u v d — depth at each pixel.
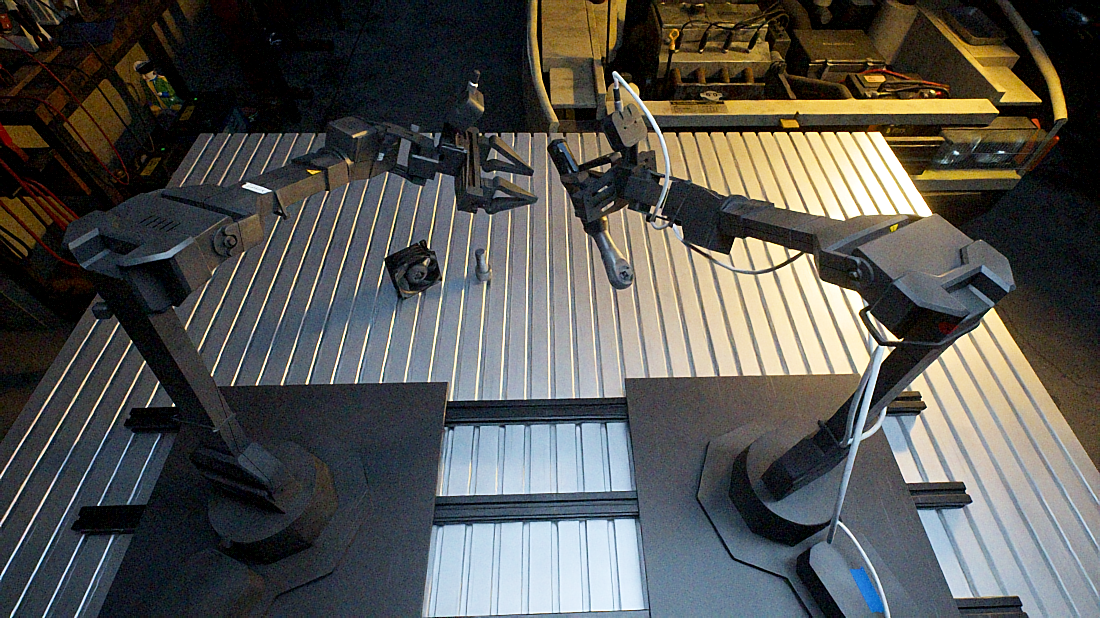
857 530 0.712
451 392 0.863
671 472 0.754
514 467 0.790
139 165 2.121
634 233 1.093
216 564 0.620
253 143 1.244
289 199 0.538
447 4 3.509
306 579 0.653
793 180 1.216
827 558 0.639
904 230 0.423
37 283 1.775
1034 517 0.763
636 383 0.839
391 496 0.725
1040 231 2.323
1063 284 2.139
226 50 3.008
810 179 1.217
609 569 0.709
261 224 0.476
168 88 2.205
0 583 0.687
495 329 0.940
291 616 0.637
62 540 0.716
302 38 3.196
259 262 1.023
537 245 1.066
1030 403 0.875
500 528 0.739
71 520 0.732
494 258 1.042
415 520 0.707
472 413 0.809
